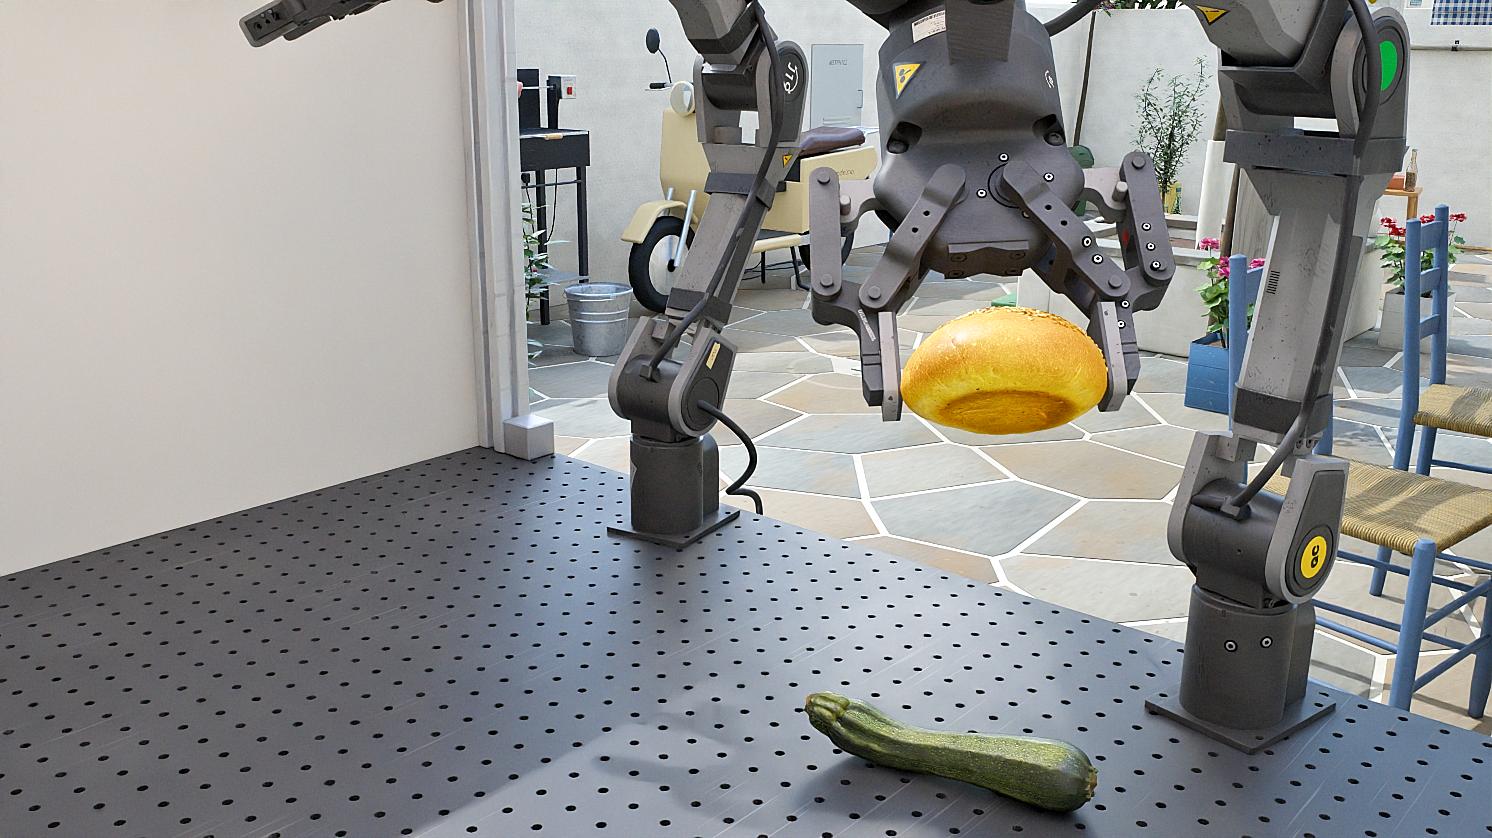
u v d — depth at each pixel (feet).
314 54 3.890
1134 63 31.580
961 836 2.408
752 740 2.741
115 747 2.677
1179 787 2.582
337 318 4.120
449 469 4.393
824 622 3.279
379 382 4.283
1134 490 12.687
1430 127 27.779
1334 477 2.609
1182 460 13.606
